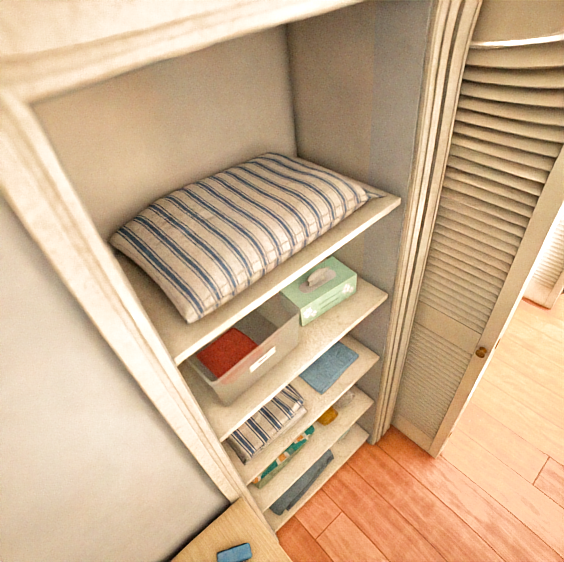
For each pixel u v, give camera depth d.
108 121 0.757
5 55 0.306
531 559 1.629
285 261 0.818
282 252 0.753
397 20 0.700
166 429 0.733
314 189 0.807
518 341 2.363
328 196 0.801
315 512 1.824
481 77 0.801
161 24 0.366
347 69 0.852
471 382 1.381
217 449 0.878
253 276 0.723
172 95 0.820
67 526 0.673
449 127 0.879
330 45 0.850
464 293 1.179
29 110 0.343
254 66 0.918
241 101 0.943
